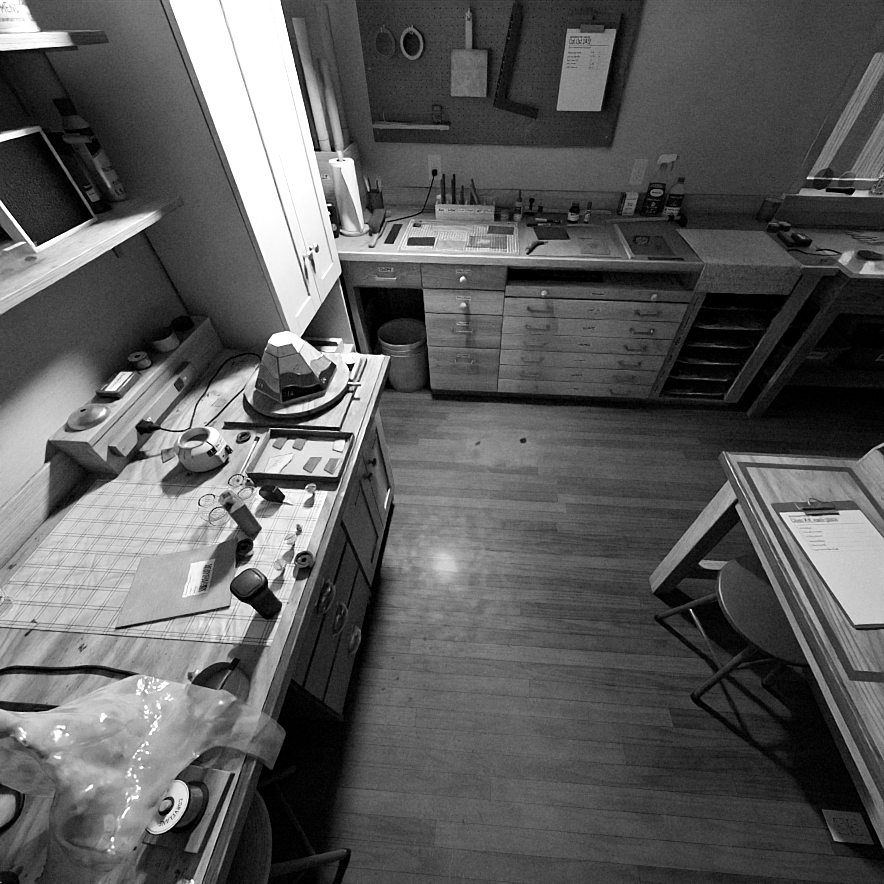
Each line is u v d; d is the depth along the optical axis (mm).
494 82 1873
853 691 754
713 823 1198
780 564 928
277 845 1163
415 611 1619
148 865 556
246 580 704
